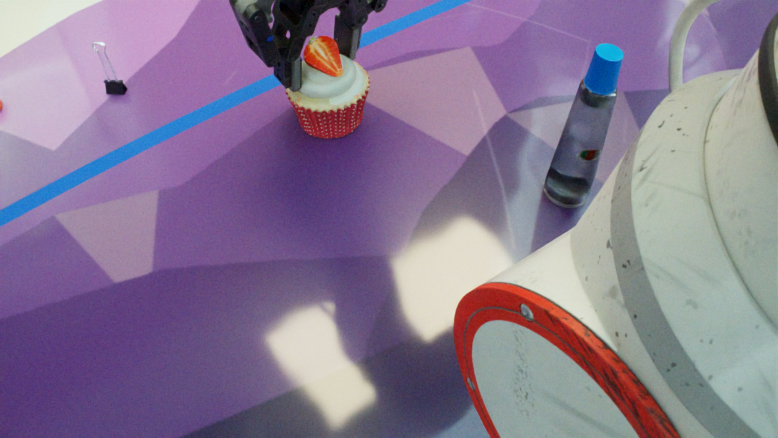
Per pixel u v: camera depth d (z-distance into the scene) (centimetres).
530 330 16.6
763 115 10.2
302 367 38.0
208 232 44.5
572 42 58.4
